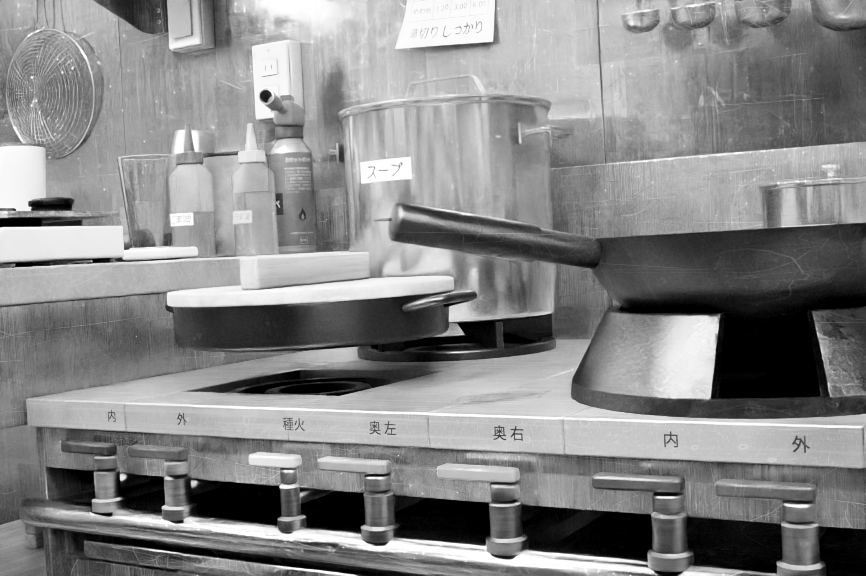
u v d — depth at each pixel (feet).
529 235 2.904
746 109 4.809
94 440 3.791
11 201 5.535
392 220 2.822
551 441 2.897
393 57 5.685
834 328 2.745
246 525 3.345
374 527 3.092
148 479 3.800
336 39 5.853
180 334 3.787
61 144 6.844
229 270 4.901
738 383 3.539
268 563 3.744
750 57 4.787
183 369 4.650
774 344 3.651
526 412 2.994
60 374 4.093
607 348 3.068
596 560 2.784
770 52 4.743
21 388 3.940
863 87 4.562
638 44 5.035
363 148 4.583
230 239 5.588
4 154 5.517
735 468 2.692
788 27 4.699
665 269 2.864
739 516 2.693
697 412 2.750
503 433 2.964
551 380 3.664
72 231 4.206
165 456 3.496
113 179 6.720
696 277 2.823
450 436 3.048
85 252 4.259
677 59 4.949
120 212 6.524
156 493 4.391
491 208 4.463
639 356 2.926
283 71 5.882
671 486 2.676
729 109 4.846
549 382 3.614
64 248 4.171
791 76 4.705
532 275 4.578
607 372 3.008
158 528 3.498
